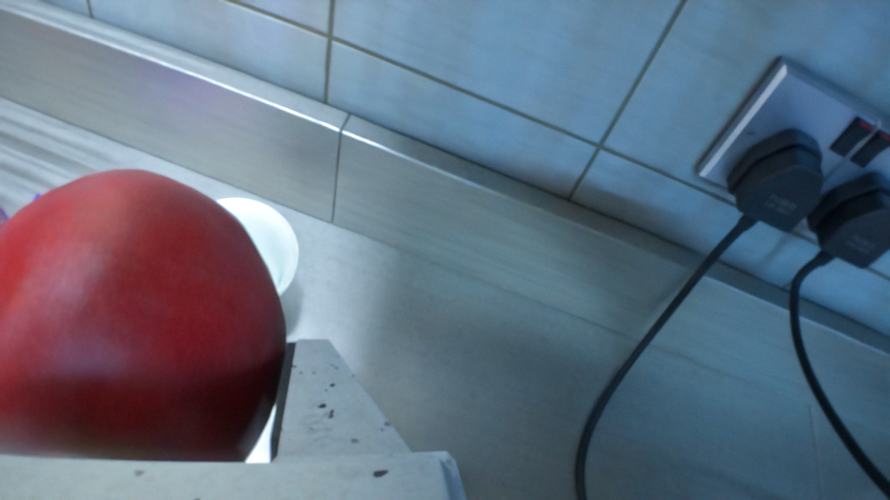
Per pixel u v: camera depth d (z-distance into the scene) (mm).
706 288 403
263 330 97
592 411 424
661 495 401
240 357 90
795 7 262
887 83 275
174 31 367
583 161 372
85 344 73
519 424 402
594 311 457
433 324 428
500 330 441
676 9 281
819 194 297
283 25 346
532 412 410
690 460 424
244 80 375
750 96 306
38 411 70
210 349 85
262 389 96
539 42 315
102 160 425
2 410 70
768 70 291
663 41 296
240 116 384
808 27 267
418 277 447
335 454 76
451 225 418
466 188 385
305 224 445
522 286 455
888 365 418
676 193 373
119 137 433
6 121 418
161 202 89
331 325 404
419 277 448
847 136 291
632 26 294
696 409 452
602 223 394
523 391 418
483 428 393
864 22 256
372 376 392
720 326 433
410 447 372
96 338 74
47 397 71
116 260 79
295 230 440
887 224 297
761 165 306
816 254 349
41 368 70
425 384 399
